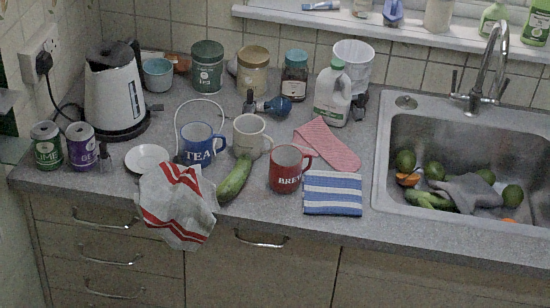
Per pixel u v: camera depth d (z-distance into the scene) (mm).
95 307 1986
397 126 2013
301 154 1668
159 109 1836
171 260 1810
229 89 2001
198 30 2063
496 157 2038
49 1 1727
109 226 1695
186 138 1740
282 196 1681
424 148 2053
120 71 1685
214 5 2003
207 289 1864
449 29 1990
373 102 2018
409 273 1714
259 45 2066
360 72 1893
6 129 1564
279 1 2024
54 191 1649
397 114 1985
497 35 1843
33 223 1795
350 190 1705
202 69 1918
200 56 1894
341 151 1827
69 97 1903
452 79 1956
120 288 1915
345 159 1803
